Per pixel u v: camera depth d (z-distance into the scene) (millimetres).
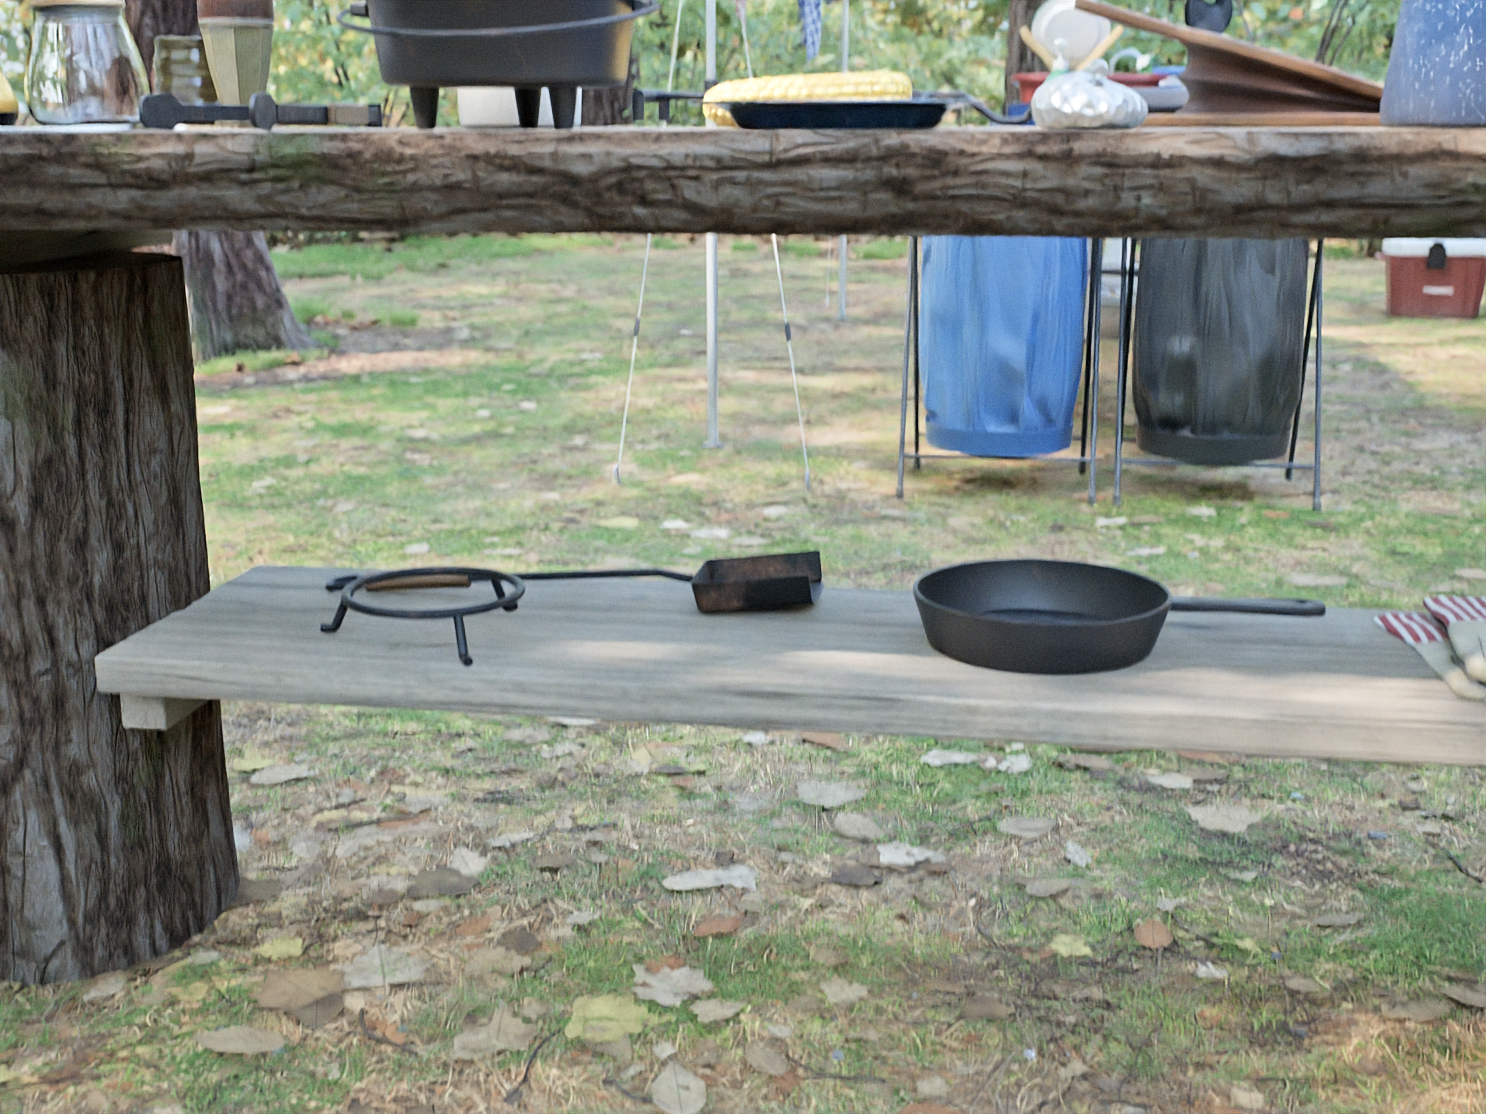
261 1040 1561
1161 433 3718
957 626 1515
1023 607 1686
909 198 1266
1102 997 1631
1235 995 1638
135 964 1701
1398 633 1613
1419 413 4841
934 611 1534
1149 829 2023
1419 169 1198
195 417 1761
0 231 1577
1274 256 3557
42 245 1644
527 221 1332
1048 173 1240
